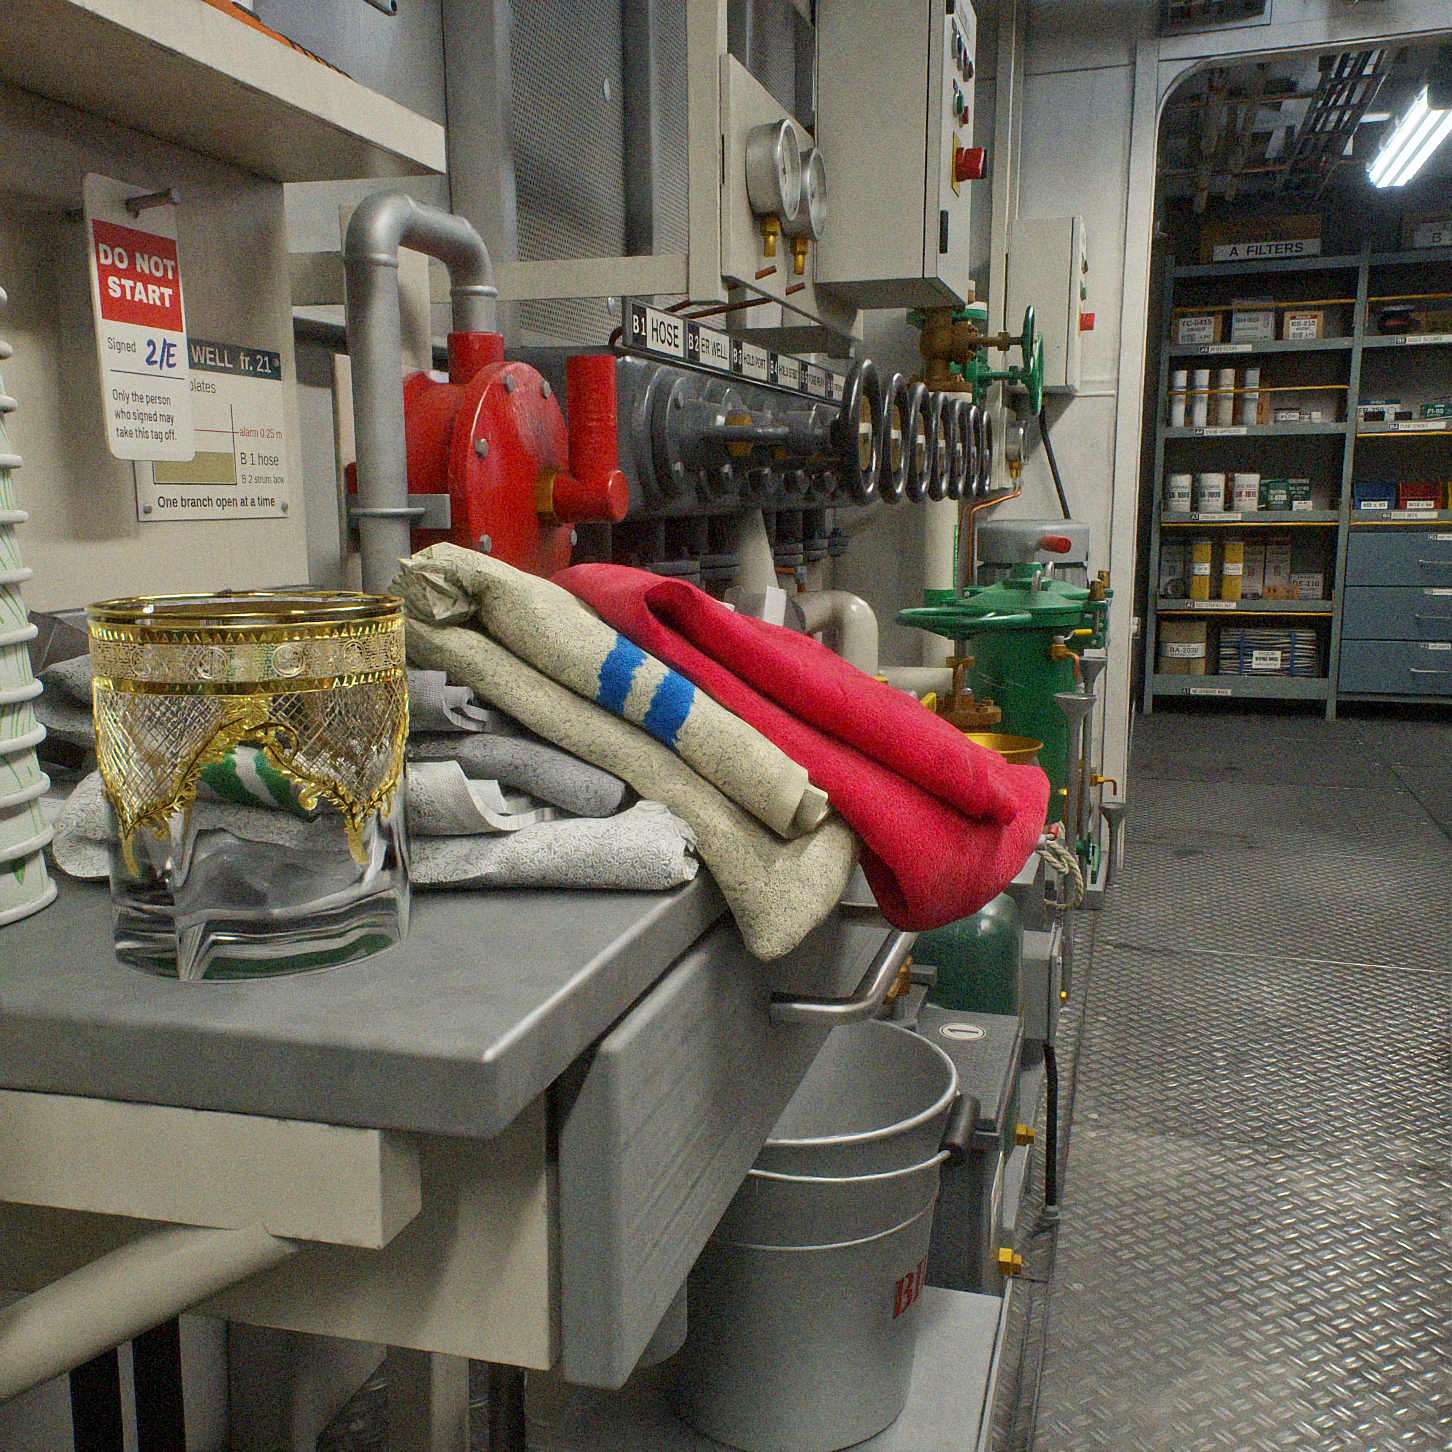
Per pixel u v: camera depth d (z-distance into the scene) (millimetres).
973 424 2150
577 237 2085
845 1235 1051
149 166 842
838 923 690
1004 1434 1598
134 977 383
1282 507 6312
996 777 568
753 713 508
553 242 2004
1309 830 4335
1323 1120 2372
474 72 1744
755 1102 551
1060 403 3755
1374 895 3654
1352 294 6357
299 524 993
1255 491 6335
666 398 1348
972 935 1670
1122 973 3066
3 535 428
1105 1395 1665
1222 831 4322
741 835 479
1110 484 3751
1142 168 3613
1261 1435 1604
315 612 366
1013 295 3481
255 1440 1448
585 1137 408
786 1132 1277
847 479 1306
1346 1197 2122
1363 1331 1797
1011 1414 1631
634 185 2268
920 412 1690
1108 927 3384
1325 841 4202
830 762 513
